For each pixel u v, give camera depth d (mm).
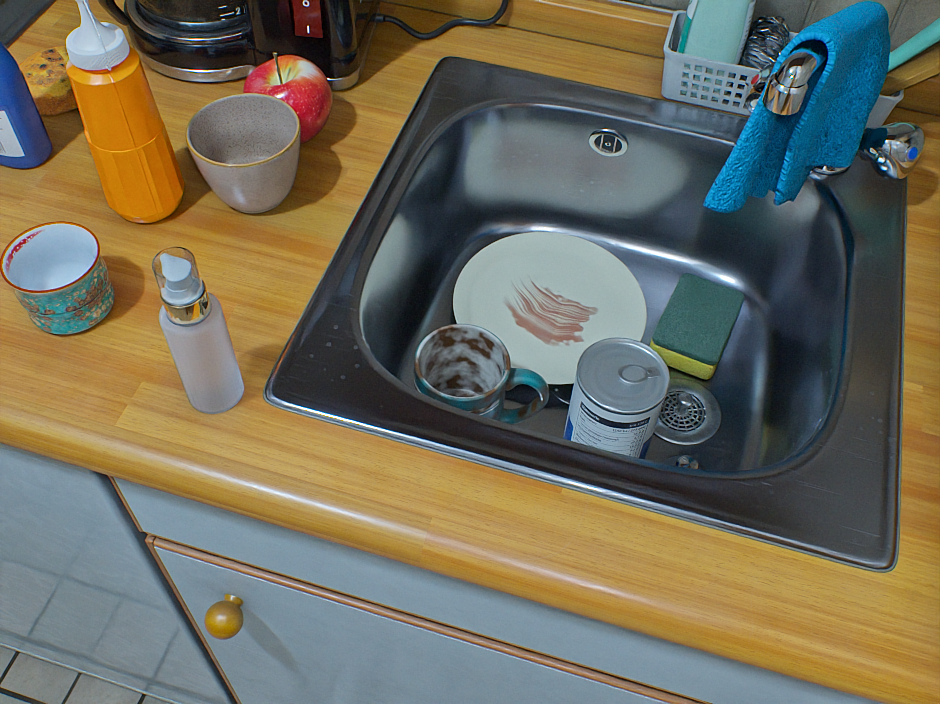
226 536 731
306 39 839
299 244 766
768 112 624
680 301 899
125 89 674
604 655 696
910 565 612
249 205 764
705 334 875
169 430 655
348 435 658
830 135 711
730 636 585
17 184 797
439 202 898
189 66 867
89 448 650
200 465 640
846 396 689
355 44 858
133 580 893
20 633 1222
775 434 821
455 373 840
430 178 858
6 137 777
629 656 683
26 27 927
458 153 889
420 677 866
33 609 1099
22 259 690
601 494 635
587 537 617
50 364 686
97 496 746
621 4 919
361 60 883
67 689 1382
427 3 964
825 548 614
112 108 679
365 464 644
